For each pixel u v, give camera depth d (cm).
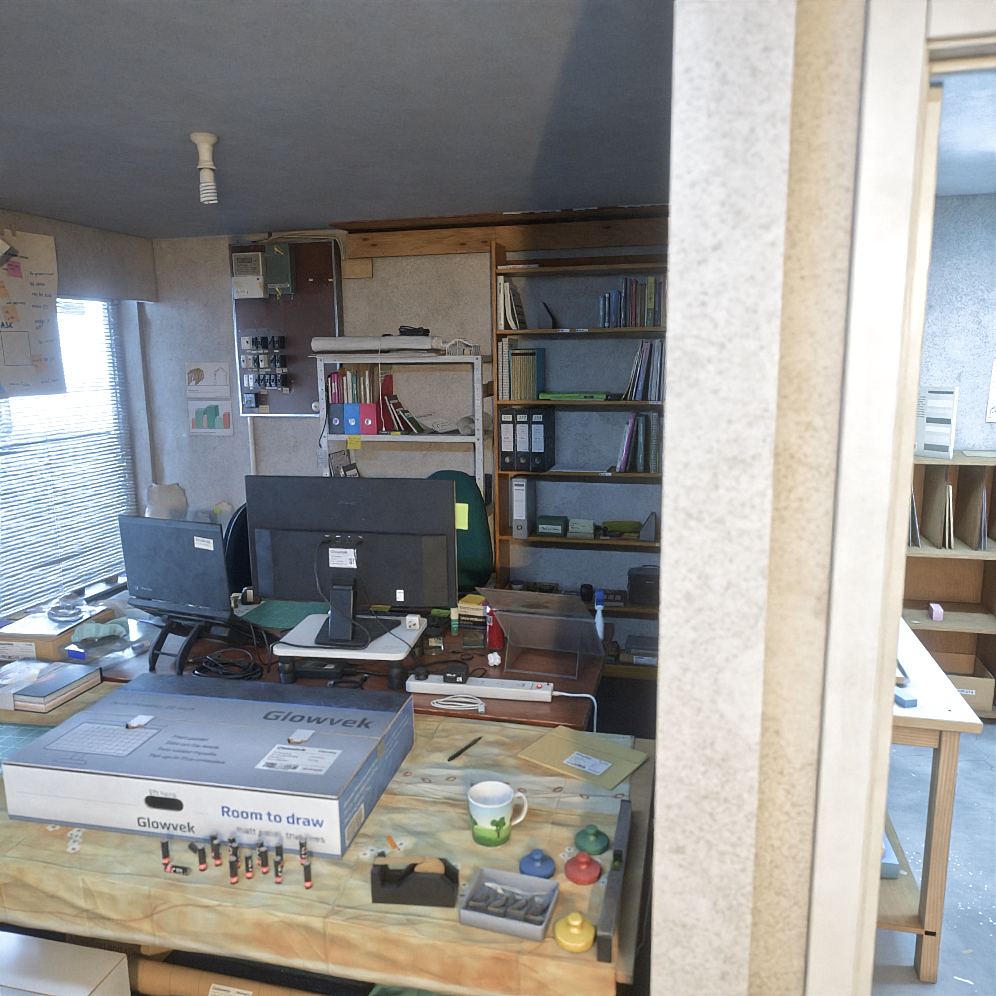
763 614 91.5
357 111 227.1
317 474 467.8
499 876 144.0
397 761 184.3
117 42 175.3
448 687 221.9
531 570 445.5
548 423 409.0
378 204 367.7
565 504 434.1
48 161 279.9
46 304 392.3
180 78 198.5
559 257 411.9
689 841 98.5
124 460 488.4
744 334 86.7
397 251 427.9
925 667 231.6
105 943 225.3
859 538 95.6
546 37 175.6
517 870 148.4
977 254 365.6
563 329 392.3
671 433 90.4
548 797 172.6
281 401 456.5
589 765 184.2
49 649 247.8
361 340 414.2
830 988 106.4
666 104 224.4
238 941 140.7
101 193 335.3
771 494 88.9
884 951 226.0
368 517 233.1
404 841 157.7
